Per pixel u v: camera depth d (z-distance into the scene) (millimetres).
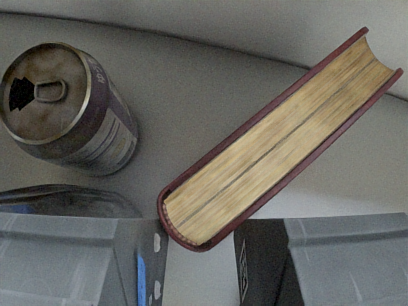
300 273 50
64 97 166
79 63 169
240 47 300
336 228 56
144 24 295
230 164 118
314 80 123
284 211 276
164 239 133
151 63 294
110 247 55
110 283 52
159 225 117
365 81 124
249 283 97
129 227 67
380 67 125
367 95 123
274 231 66
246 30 268
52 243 55
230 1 233
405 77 263
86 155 191
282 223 59
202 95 290
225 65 295
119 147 229
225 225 115
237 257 132
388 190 280
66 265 51
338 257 53
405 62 241
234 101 290
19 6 295
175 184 113
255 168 118
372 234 55
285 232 57
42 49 170
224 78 293
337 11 209
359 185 280
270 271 68
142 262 79
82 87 167
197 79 292
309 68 304
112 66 293
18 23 300
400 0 175
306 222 58
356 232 55
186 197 116
